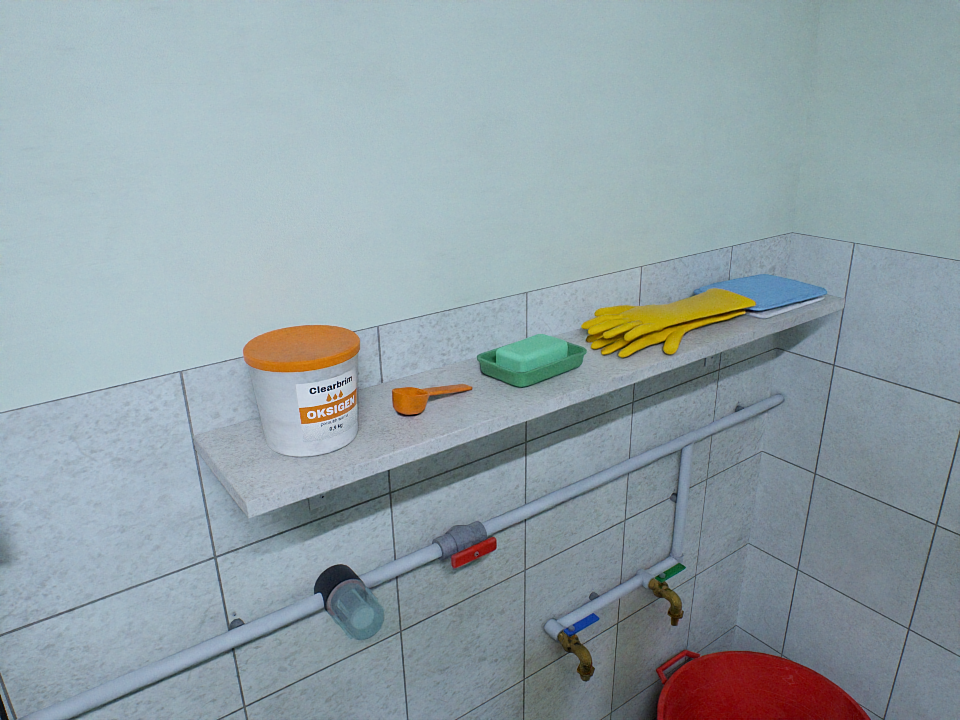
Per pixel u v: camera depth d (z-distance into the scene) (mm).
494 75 927
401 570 1030
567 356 1018
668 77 1114
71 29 645
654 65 1089
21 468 726
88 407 749
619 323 1071
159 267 752
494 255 1011
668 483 1435
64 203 683
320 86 798
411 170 896
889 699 1497
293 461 762
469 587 1176
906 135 1227
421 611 1127
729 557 1679
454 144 922
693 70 1143
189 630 894
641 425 1327
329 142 823
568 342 1018
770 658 1595
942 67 1156
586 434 1241
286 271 837
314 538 967
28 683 791
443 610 1155
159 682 889
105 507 789
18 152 649
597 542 1350
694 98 1162
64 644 804
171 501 833
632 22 1039
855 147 1303
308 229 838
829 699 1518
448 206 943
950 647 1364
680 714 1573
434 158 910
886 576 1443
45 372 715
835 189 1352
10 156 646
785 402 1547
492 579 1204
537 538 1243
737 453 1563
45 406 724
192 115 728
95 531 790
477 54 904
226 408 841
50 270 692
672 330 1084
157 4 681
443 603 1151
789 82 1301
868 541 1459
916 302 1278
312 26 774
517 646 1297
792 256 1456
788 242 1447
